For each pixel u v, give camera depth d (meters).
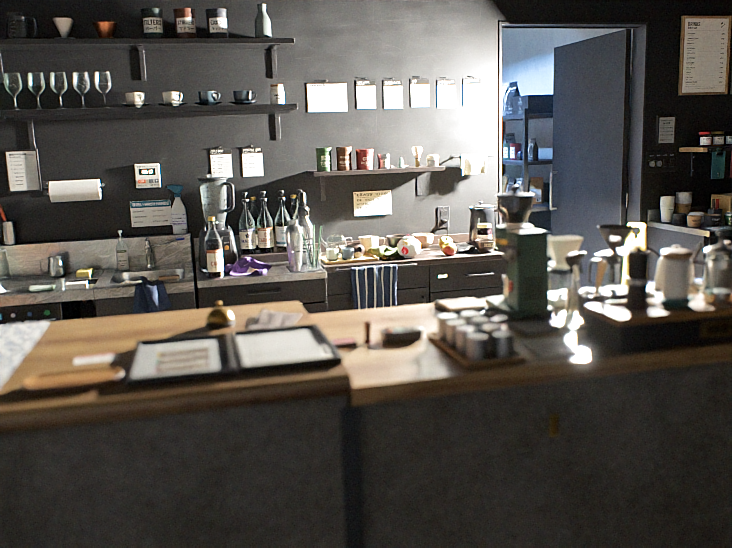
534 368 1.751
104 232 3.688
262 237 3.651
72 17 3.489
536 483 1.842
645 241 4.109
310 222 3.576
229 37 3.671
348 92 3.857
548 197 5.803
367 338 1.996
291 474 1.651
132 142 3.647
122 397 1.488
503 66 6.430
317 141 3.862
